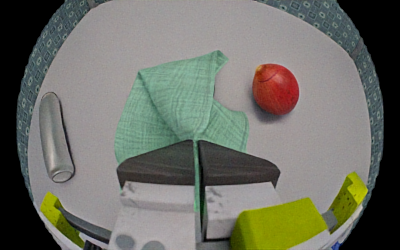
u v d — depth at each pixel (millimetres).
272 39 294
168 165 55
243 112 235
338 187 208
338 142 234
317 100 257
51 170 147
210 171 52
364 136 239
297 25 324
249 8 327
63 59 283
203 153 74
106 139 229
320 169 221
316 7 248
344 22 197
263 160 62
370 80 215
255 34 295
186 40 283
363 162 219
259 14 321
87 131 231
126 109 196
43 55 217
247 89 256
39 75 235
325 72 280
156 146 212
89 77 261
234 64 269
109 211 198
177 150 78
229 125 193
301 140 235
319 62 287
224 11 316
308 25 335
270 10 334
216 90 254
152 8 320
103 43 287
